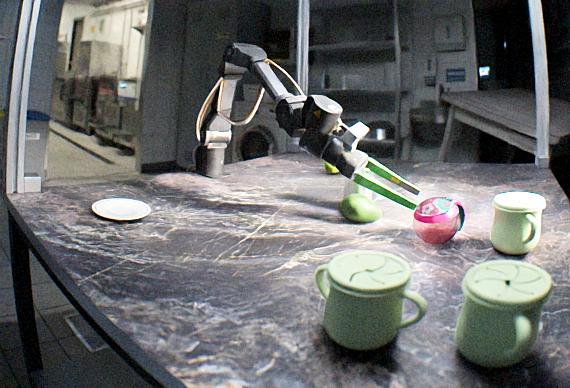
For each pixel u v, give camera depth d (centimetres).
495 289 20.0
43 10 272.4
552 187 61.2
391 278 25.6
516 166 87.4
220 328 27.4
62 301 97.5
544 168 78.7
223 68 95.4
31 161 212.4
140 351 22.5
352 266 28.9
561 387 10.6
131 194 70.4
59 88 555.6
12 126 58.8
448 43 243.5
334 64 317.2
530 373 13.8
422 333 24.2
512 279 20.9
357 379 19.0
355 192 66.7
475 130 222.0
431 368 18.6
